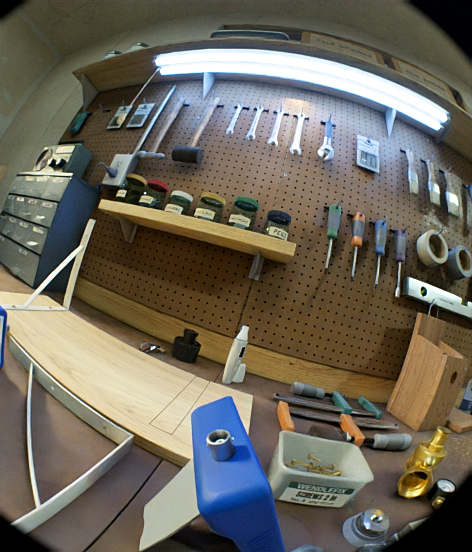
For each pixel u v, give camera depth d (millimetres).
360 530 67
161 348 544
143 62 717
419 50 581
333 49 450
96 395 229
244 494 54
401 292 513
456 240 477
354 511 105
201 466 76
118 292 688
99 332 456
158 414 243
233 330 599
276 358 567
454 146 490
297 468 178
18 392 169
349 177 597
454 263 427
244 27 924
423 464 108
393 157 571
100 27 1132
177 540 76
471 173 472
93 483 110
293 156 644
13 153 1153
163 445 185
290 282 589
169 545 69
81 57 1290
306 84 657
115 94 901
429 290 468
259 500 52
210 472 70
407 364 421
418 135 554
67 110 1046
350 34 739
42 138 1052
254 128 656
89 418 189
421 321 430
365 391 493
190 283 644
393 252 536
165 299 652
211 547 74
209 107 684
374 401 479
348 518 96
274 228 534
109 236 730
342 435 272
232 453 78
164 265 669
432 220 512
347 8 600
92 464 133
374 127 600
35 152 1037
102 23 1081
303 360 551
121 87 905
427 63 595
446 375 284
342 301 551
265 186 646
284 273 596
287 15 865
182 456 177
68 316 463
